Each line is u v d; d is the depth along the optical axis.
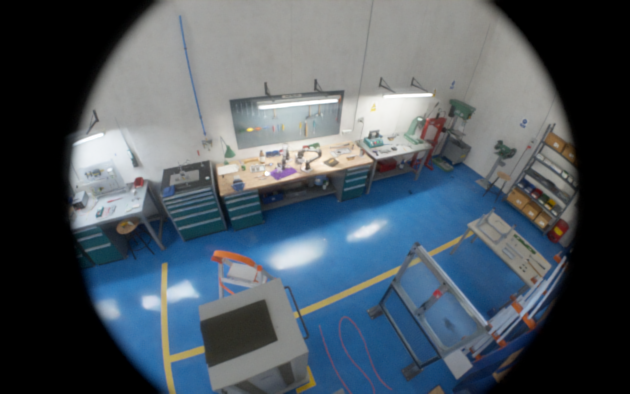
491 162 5.247
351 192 4.342
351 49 3.353
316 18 2.866
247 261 2.060
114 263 3.009
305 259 3.412
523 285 3.219
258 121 3.458
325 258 3.450
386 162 4.960
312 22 2.880
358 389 2.204
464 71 4.631
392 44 3.566
